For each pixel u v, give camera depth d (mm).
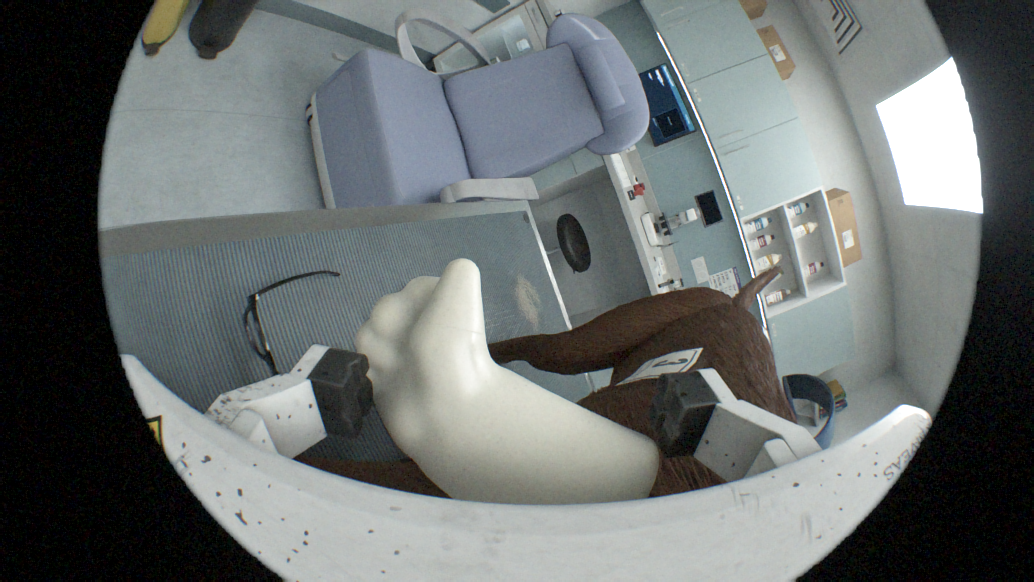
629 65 1535
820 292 1793
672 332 326
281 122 1271
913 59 836
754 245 2076
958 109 523
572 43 1530
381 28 1846
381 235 506
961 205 690
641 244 1894
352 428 74
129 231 173
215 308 257
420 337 81
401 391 84
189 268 241
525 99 1582
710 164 2292
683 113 2260
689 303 369
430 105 1438
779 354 1878
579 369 373
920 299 1299
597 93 1469
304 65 1442
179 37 765
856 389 1868
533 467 70
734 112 1927
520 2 2092
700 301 365
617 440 79
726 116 1947
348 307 415
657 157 2423
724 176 2012
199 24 797
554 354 392
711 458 74
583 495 67
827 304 1752
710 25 1926
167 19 573
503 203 866
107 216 424
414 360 81
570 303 2711
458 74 1566
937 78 646
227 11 822
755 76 1856
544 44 2043
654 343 328
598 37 1505
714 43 1930
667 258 2417
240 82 1095
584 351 369
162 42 654
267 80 1230
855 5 1154
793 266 2056
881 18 962
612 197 2525
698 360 248
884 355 1772
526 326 762
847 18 1313
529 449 72
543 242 2763
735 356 243
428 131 1362
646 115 1484
